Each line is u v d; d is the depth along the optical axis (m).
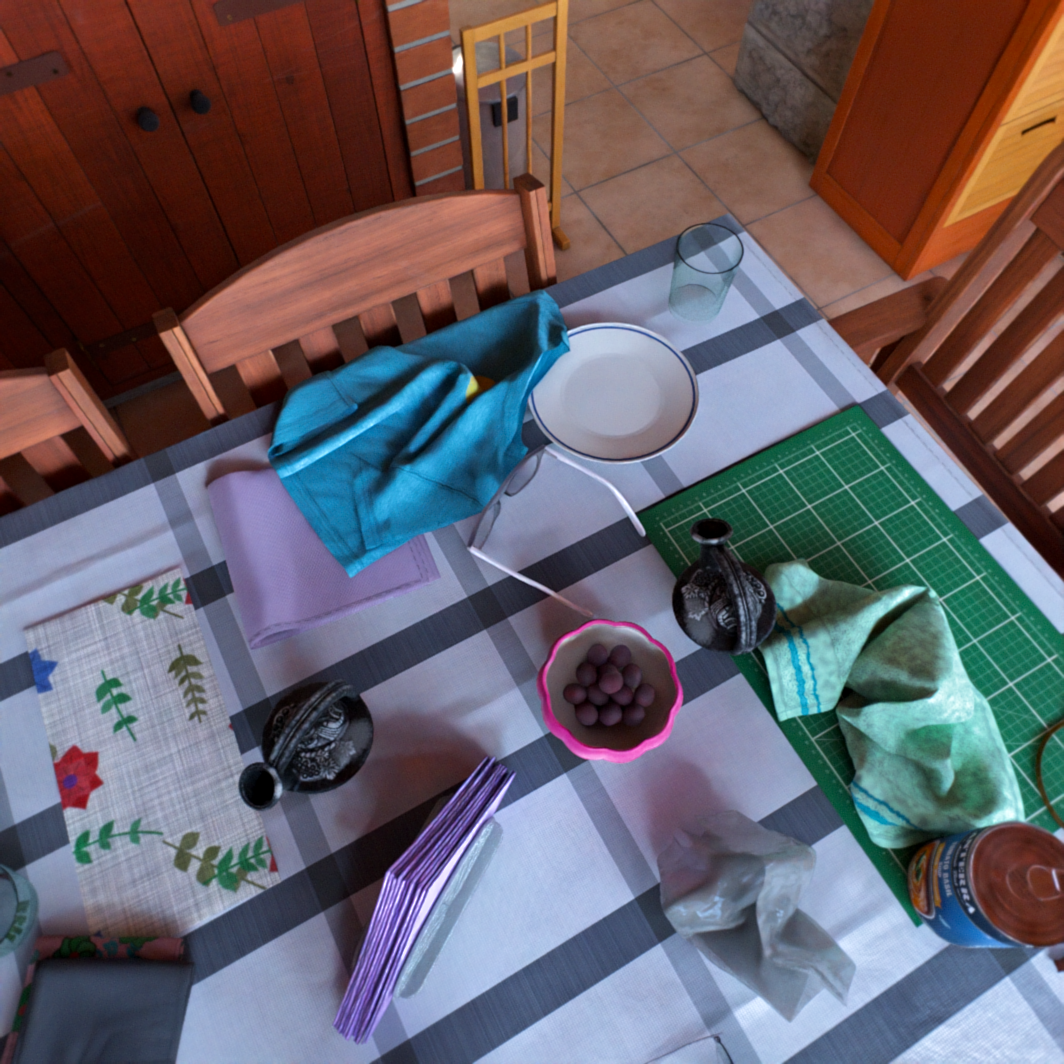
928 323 1.195
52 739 0.772
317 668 0.805
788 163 2.259
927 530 0.870
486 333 0.991
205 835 0.734
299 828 0.739
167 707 0.786
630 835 0.735
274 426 0.918
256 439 0.926
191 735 0.774
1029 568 0.853
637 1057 0.660
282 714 0.738
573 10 2.573
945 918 0.660
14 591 0.843
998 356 1.133
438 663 0.808
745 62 2.322
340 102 1.573
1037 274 1.055
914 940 0.697
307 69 1.490
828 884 0.717
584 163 2.260
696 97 2.384
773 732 0.777
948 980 0.683
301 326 0.955
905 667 0.736
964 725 0.771
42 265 1.539
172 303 1.748
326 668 0.805
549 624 0.826
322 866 0.724
